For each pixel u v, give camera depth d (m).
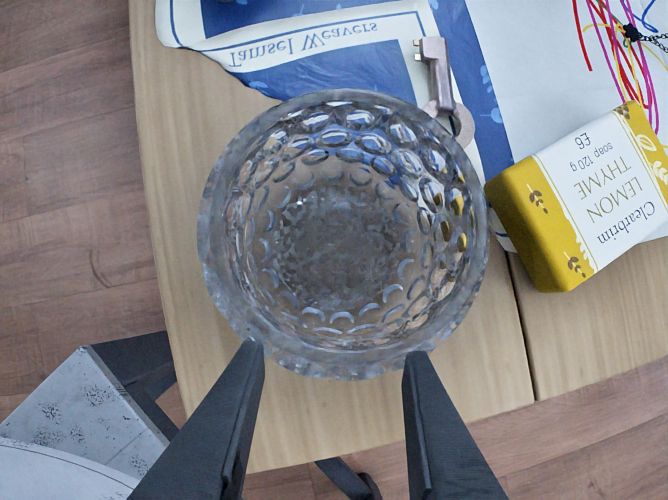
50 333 0.928
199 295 0.204
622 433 1.001
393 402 0.205
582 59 0.232
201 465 0.077
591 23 0.236
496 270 0.216
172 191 0.208
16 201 0.952
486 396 0.209
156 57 0.214
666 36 0.233
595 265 0.191
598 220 0.193
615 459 0.993
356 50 0.222
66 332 0.931
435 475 0.079
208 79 0.215
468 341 0.211
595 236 0.192
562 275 0.189
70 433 0.300
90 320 0.939
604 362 0.215
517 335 0.213
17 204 0.951
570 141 0.196
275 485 0.932
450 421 0.091
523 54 0.229
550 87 0.228
